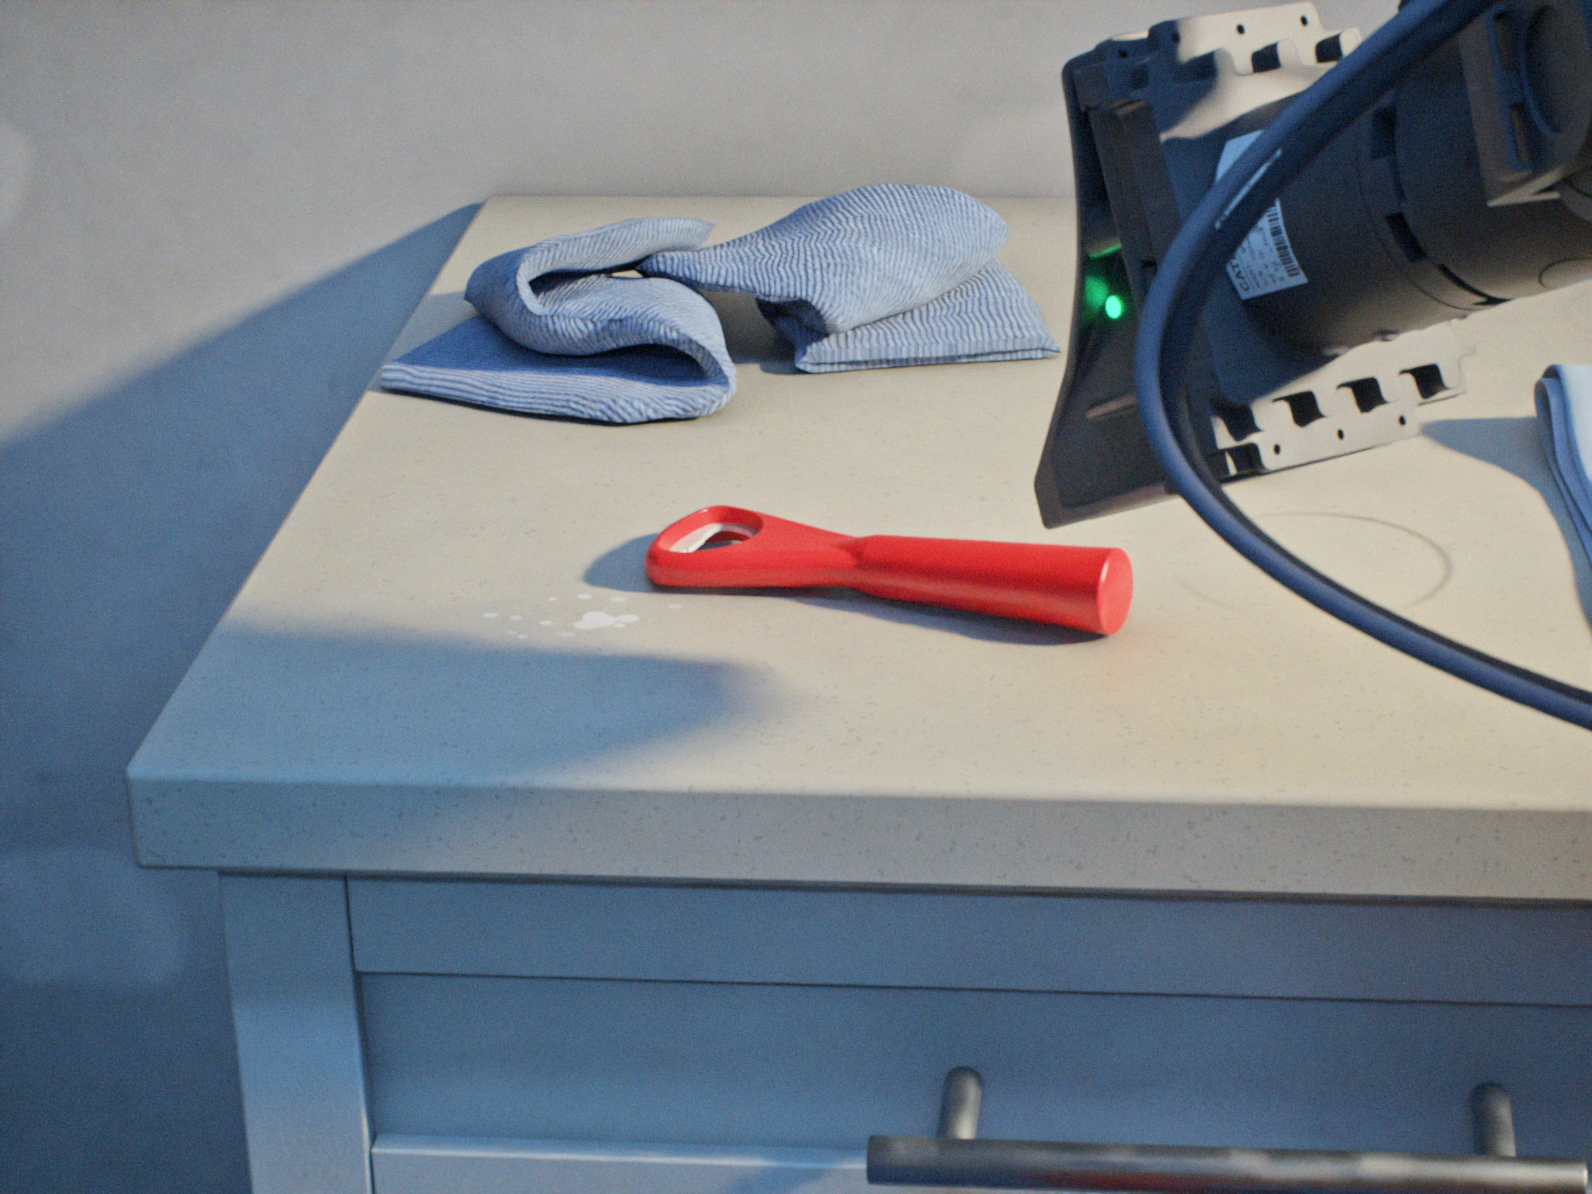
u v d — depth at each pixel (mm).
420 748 922
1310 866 890
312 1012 954
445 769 911
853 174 1324
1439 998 917
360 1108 964
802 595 1001
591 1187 966
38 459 1403
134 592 1420
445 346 1169
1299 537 1026
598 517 1056
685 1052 956
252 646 982
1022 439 1101
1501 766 894
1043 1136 954
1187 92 822
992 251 1191
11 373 1391
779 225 1214
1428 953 913
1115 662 955
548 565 1025
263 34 1329
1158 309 638
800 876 907
